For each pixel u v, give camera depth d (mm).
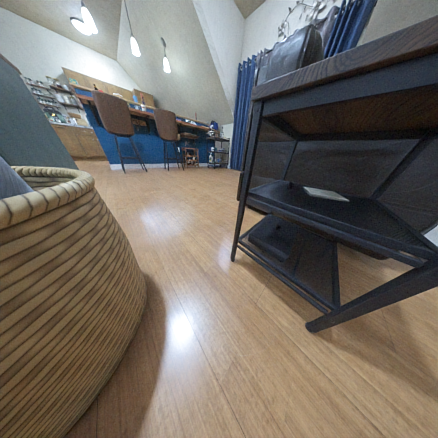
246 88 2311
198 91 2646
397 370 231
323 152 467
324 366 232
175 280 377
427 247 136
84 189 147
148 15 1842
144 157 2499
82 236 137
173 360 228
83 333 136
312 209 224
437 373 229
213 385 205
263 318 301
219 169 3217
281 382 212
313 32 400
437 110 168
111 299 173
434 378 223
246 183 271
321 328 251
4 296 83
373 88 111
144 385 200
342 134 331
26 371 95
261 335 271
